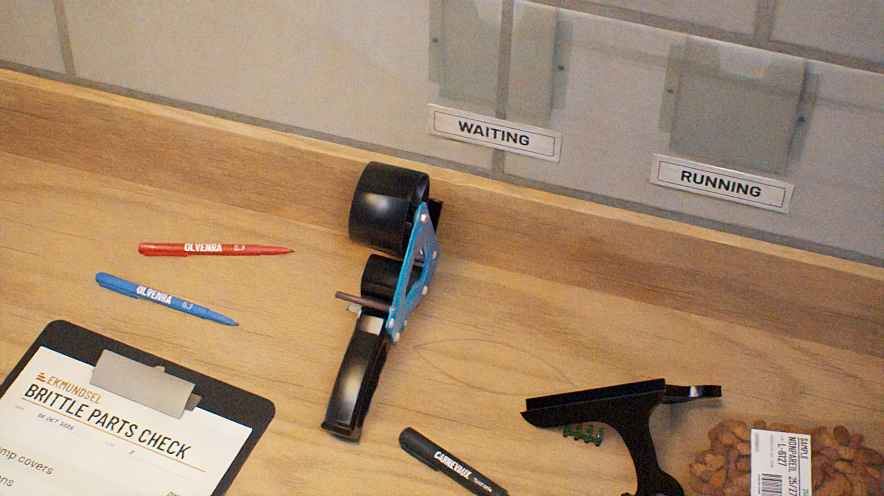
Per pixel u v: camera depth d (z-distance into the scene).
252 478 1.516
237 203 1.716
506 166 1.602
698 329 1.636
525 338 1.623
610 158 1.560
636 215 1.590
